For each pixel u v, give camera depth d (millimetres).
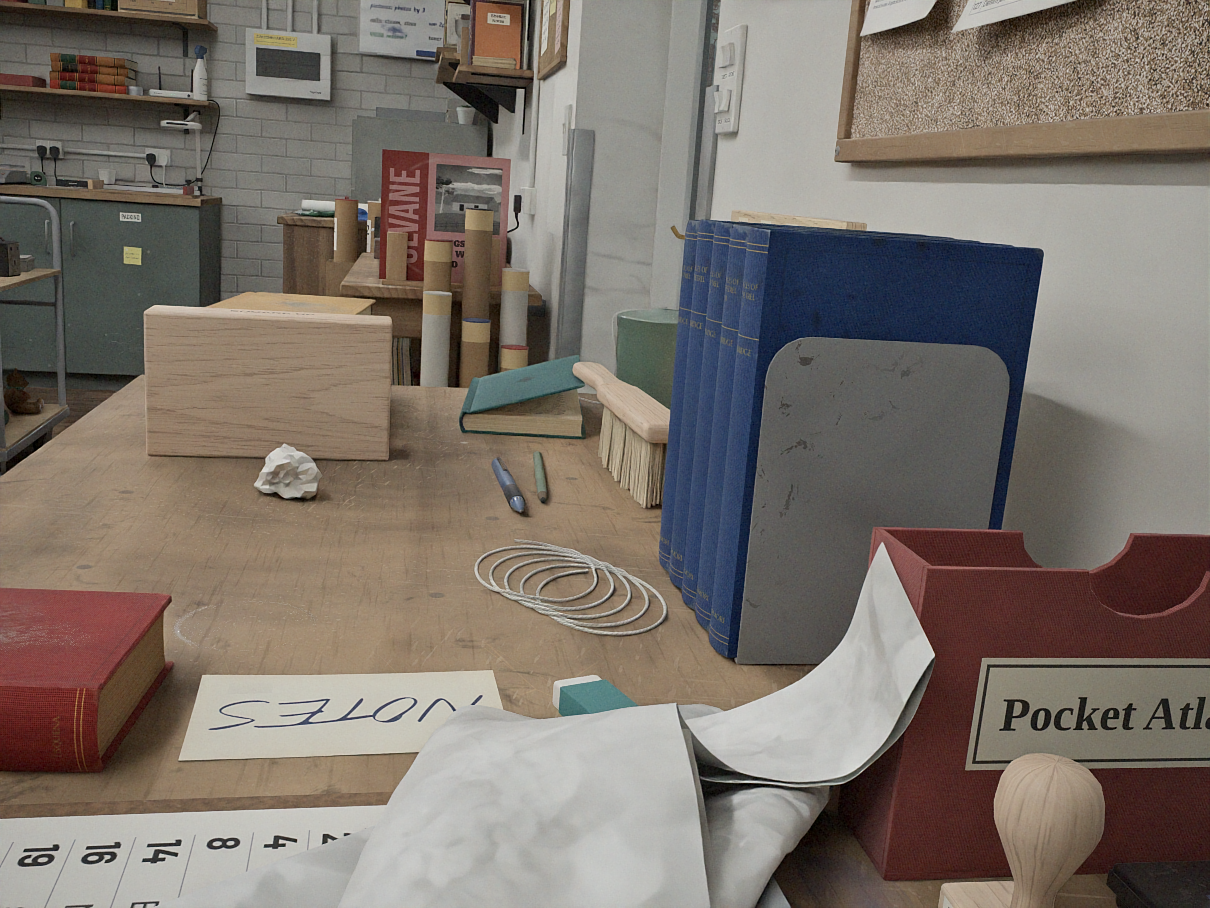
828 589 563
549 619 608
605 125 2683
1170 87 546
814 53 1066
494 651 561
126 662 458
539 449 996
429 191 2893
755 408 539
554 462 953
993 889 361
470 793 347
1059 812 313
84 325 5292
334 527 738
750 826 354
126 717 461
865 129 915
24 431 3810
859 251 528
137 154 5702
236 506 768
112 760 435
